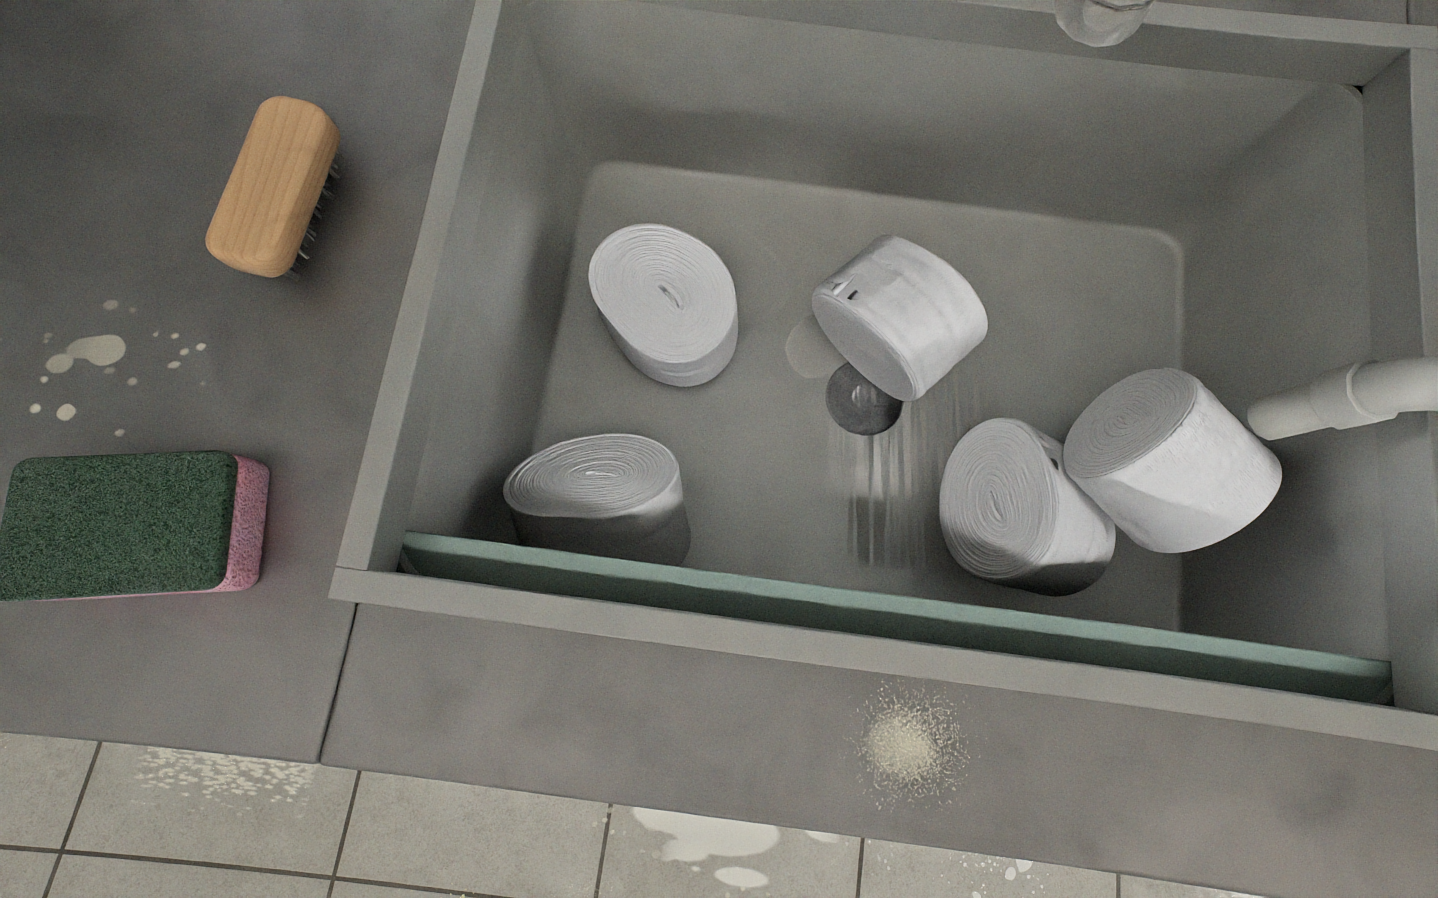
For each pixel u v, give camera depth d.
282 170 0.376
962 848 0.346
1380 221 0.442
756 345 0.633
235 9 0.435
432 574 0.398
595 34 0.513
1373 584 0.415
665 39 0.509
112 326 0.392
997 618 0.398
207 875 1.126
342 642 0.360
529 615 0.363
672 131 0.612
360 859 1.133
